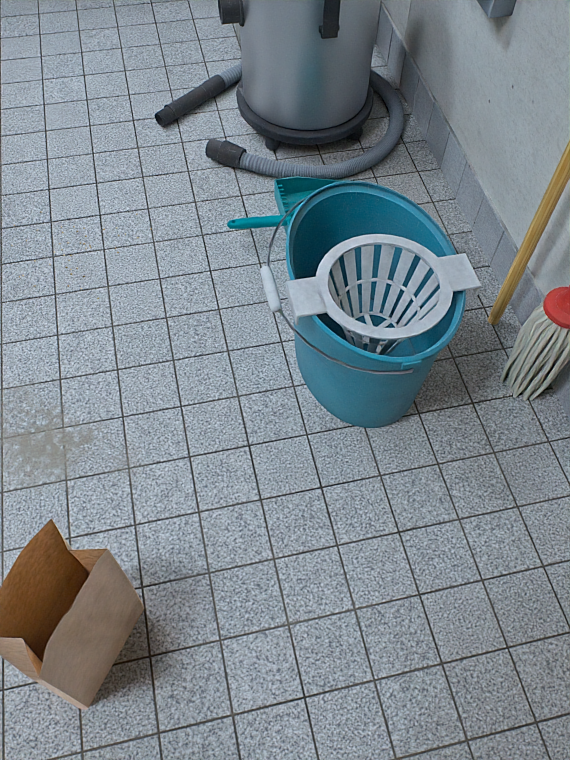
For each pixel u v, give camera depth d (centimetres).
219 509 109.3
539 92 111.4
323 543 106.7
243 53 144.1
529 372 114.3
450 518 109.4
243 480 112.1
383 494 111.4
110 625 88.8
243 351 126.0
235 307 131.6
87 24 182.2
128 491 110.5
